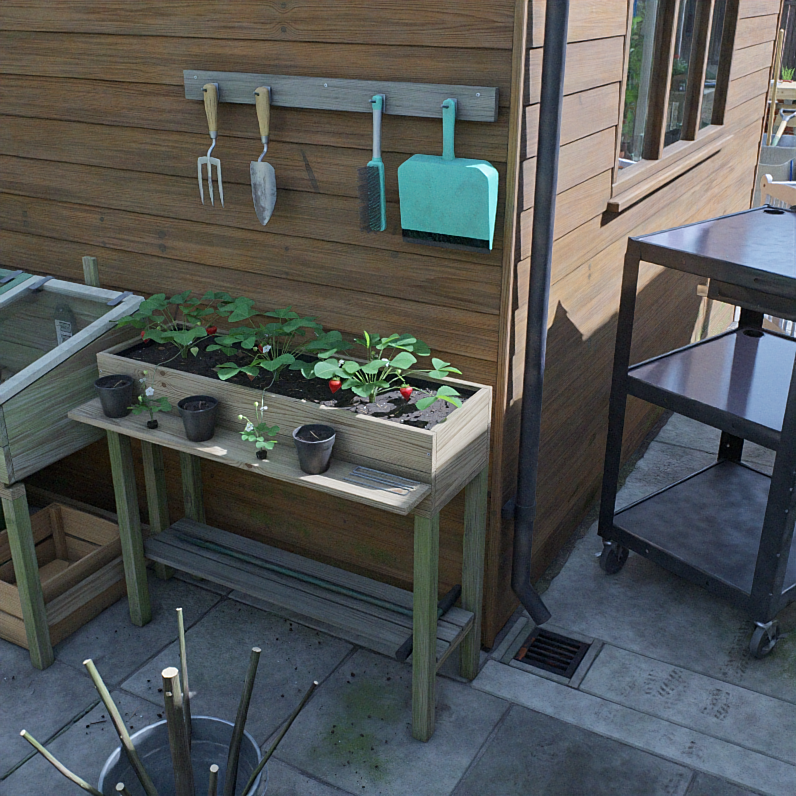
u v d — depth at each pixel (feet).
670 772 7.282
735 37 12.470
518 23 6.521
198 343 8.396
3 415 7.406
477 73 6.822
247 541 8.911
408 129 7.241
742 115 14.011
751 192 16.012
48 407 7.779
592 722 7.772
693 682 8.220
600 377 10.082
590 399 9.946
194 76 7.897
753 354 9.295
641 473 11.723
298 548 9.414
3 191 9.701
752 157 15.415
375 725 7.736
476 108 6.791
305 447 6.624
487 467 7.509
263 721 7.771
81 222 9.317
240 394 7.226
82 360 8.001
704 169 12.473
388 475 6.744
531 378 7.645
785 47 48.756
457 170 6.865
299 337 8.470
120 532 8.544
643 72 15.930
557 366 8.767
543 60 6.739
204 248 8.651
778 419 7.921
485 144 6.975
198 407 7.233
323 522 9.123
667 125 12.021
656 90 10.106
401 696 8.050
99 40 8.425
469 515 7.622
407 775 7.249
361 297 7.998
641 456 12.131
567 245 8.330
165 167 8.540
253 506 9.518
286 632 8.836
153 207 8.779
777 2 14.635
